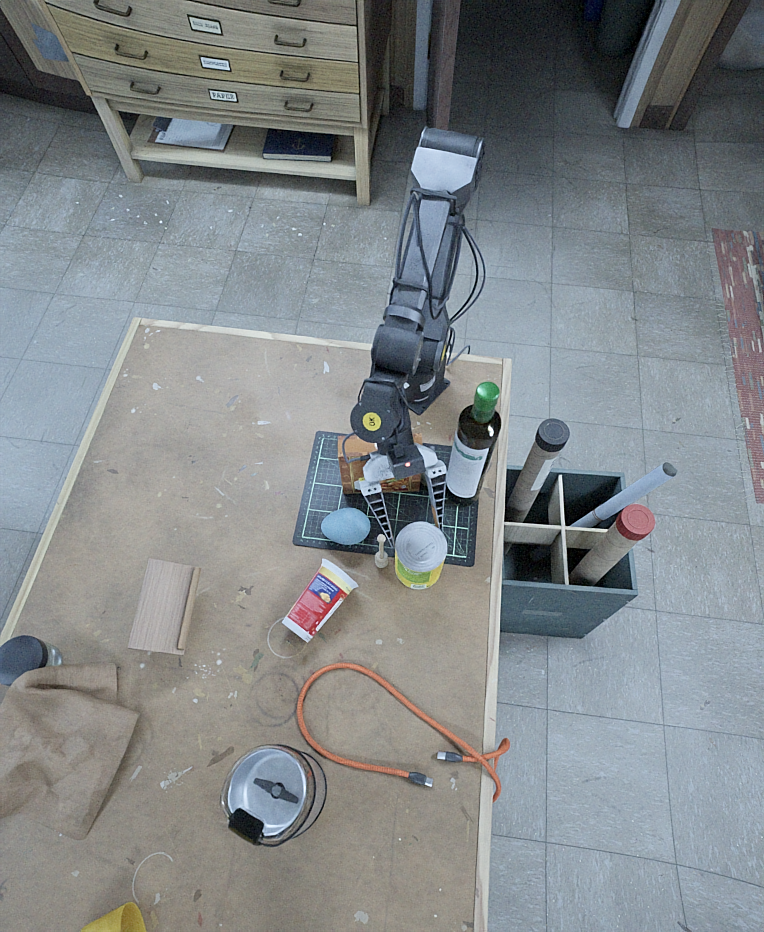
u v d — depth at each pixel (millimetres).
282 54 1963
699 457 1934
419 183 772
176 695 864
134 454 1041
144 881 765
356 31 1873
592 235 2381
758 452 1940
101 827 790
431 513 996
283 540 973
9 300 2188
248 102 2105
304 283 2247
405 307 756
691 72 2506
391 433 746
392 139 2632
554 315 2193
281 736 842
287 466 1035
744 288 2259
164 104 2161
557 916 1384
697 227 2409
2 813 785
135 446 1048
